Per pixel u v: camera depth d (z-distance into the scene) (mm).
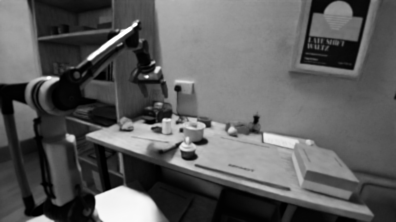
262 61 895
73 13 1218
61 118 278
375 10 617
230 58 954
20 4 1451
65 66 1128
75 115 1138
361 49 691
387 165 784
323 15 712
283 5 774
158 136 762
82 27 905
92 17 1204
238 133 900
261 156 628
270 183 468
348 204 399
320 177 435
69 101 242
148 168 1331
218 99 1055
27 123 1775
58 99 224
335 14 691
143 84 625
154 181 1472
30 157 1773
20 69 1602
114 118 975
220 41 946
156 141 707
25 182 247
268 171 526
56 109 234
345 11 670
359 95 759
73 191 279
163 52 1099
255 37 871
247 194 1182
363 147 814
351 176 417
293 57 812
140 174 1232
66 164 264
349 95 778
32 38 1673
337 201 411
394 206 593
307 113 884
